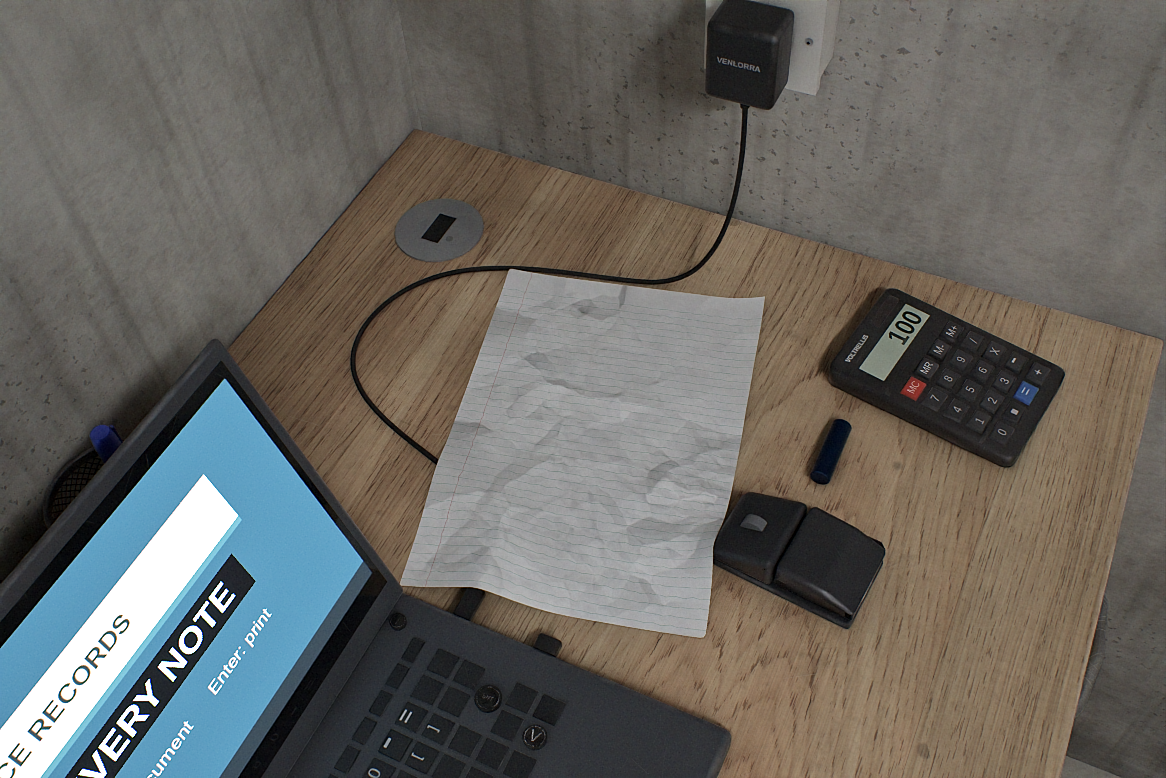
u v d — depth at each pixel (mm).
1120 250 875
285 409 898
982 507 814
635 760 697
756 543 775
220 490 633
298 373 919
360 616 736
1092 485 820
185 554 617
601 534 815
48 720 559
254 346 939
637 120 990
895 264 959
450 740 710
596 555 805
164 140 805
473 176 1051
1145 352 890
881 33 829
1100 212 858
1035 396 854
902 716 725
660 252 981
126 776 600
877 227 961
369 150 1046
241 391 638
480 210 1023
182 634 621
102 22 723
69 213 747
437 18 1005
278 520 670
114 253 795
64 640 562
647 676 749
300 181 965
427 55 1043
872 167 919
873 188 933
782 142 940
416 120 1104
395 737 712
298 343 938
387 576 755
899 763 707
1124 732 1353
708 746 700
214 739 647
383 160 1072
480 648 746
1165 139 794
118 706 591
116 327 820
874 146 903
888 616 766
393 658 745
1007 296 932
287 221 966
